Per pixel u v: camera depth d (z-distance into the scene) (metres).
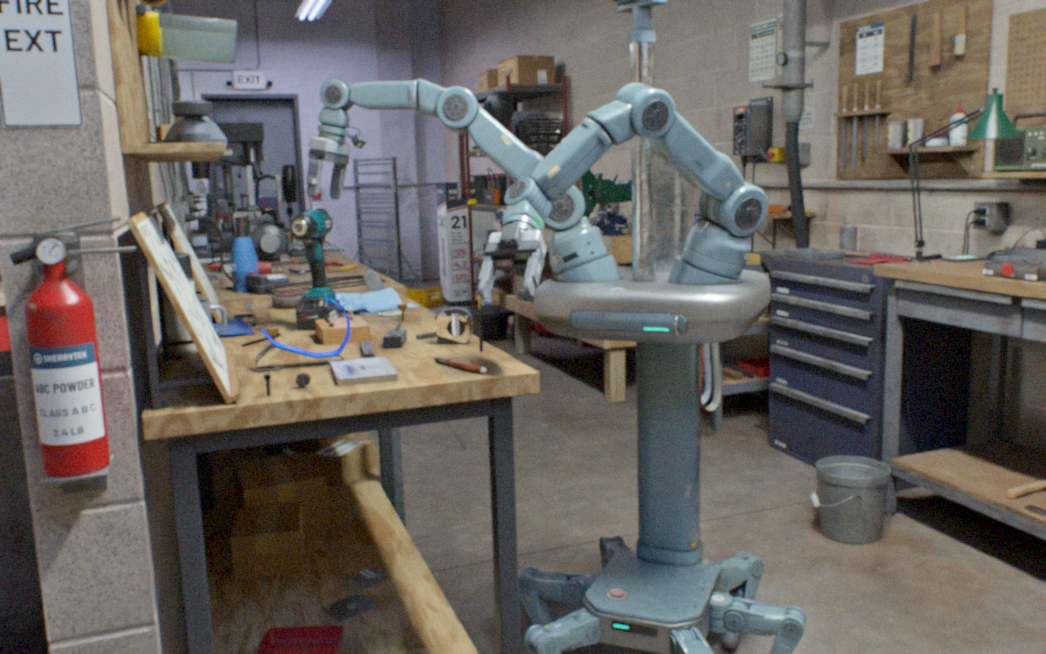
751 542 2.973
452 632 1.858
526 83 6.757
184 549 1.421
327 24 9.780
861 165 3.911
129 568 1.357
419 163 10.558
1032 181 3.133
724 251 1.820
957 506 3.230
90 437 1.231
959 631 2.374
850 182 4.015
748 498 3.368
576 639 1.981
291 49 9.686
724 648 2.304
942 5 3.418
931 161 3.534
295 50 9.704
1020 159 3.013
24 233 1.244
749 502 3.327
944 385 3.402
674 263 1.895
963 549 2.872
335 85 1.985
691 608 1.996
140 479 1.346
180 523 1.413
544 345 6.456
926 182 3.593
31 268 1.253
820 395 3.611
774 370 3.896
